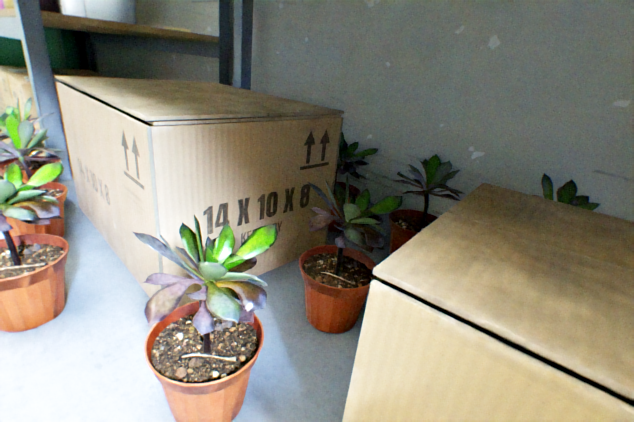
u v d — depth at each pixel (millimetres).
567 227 266
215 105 401
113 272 447
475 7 595
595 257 222
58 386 295
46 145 791
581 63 519
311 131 446
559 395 141
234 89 605
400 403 196
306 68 879
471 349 160
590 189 547
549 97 555
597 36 500
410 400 191
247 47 924
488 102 616
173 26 1252
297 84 912
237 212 408
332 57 818
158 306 197
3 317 330
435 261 196
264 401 301
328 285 357
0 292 314
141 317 379
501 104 603
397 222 525
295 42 883
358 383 213
